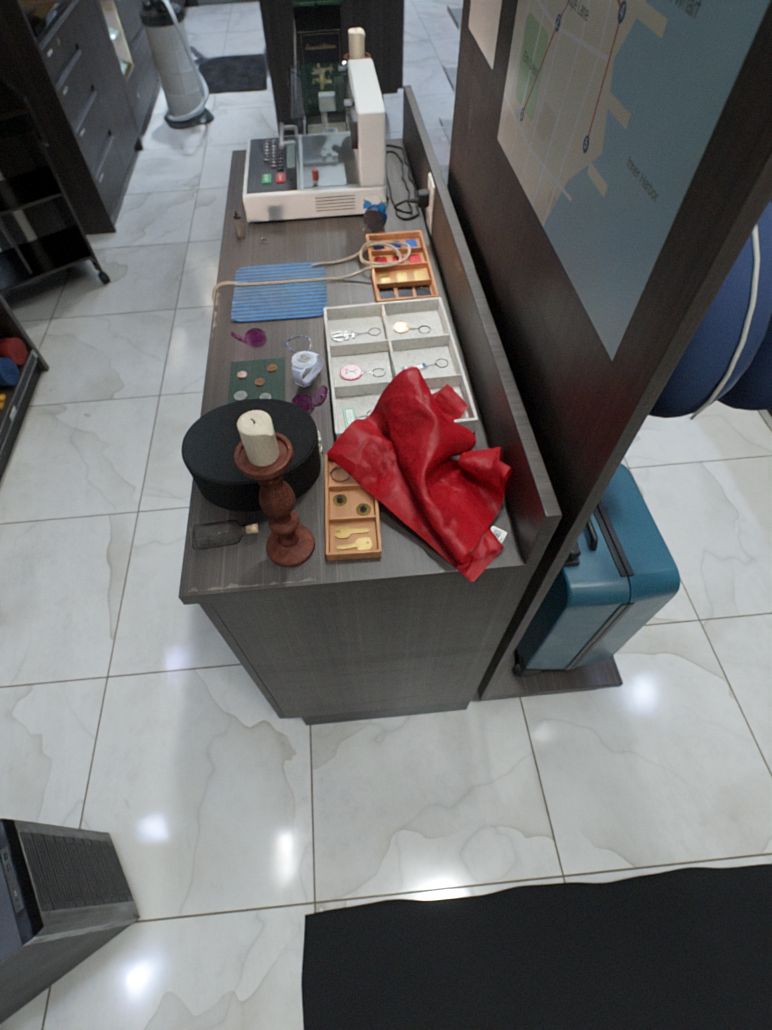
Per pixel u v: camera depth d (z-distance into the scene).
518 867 1.346
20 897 0.943
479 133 1.003
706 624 1.686
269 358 1.103
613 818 1.399
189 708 1.589
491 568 0.818
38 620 1.762
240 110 4.057
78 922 1.036
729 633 1.668
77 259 2.705
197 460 0.847
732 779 1.442
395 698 1.391
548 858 1.355
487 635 1.064
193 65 3.575
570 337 0.688
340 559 0.830
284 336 1.141
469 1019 1.189
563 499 0.760
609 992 1.207
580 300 0.651
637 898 1.300
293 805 1.438
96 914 1.107
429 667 1.201
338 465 0.933
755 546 1.836
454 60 4.510
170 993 1.232
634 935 1.262
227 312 1.194
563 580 1.090
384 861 1.362
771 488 1.969
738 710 1.540
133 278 2.851
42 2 2.620
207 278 2.830
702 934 1.259
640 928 1.269
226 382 1.067
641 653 1.641
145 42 3.984
